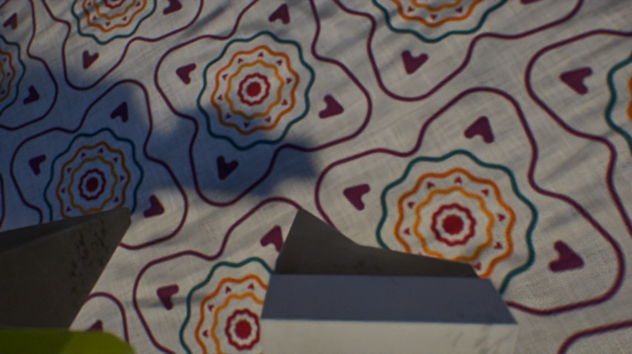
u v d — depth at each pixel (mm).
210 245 204
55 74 254
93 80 246
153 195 218
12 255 83
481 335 56
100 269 115
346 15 211
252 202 203
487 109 183
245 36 224
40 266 91
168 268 207
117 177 227
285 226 196
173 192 216
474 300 60
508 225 171
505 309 58
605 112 170
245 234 200
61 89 251
